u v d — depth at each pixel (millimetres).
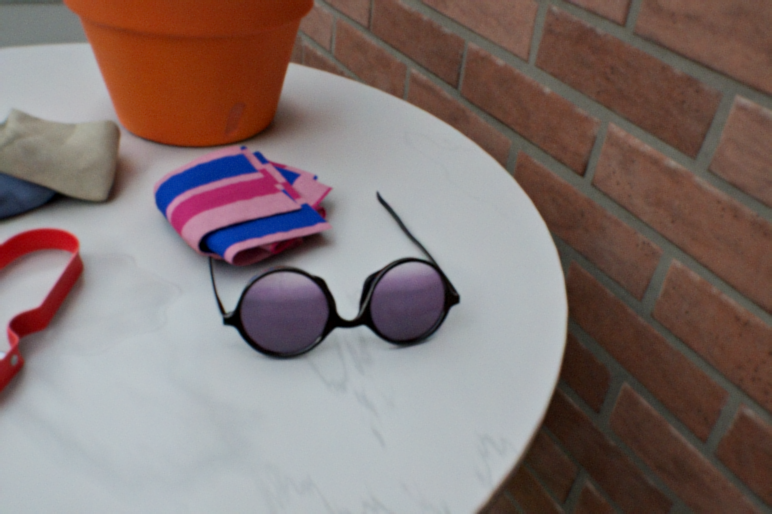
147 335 407
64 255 460
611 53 635
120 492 322
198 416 363
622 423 723
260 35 542
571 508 831
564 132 708
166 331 411
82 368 381
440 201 562
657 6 580
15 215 491
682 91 579
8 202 480
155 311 425
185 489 327
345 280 467
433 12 865
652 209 631
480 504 336
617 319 701
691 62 567
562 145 714
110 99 657
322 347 413
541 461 861
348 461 349
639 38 607
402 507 330
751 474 593
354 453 353
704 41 549
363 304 403
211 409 367
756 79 518
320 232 510
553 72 705
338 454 352
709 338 605
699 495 651
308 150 611
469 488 343
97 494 319
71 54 739
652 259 645
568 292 756
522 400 394
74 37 2302
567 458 817
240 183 501
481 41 796
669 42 577
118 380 377
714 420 620
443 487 342
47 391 366
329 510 325
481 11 781
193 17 502
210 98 560
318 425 366
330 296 399
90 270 450
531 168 767
